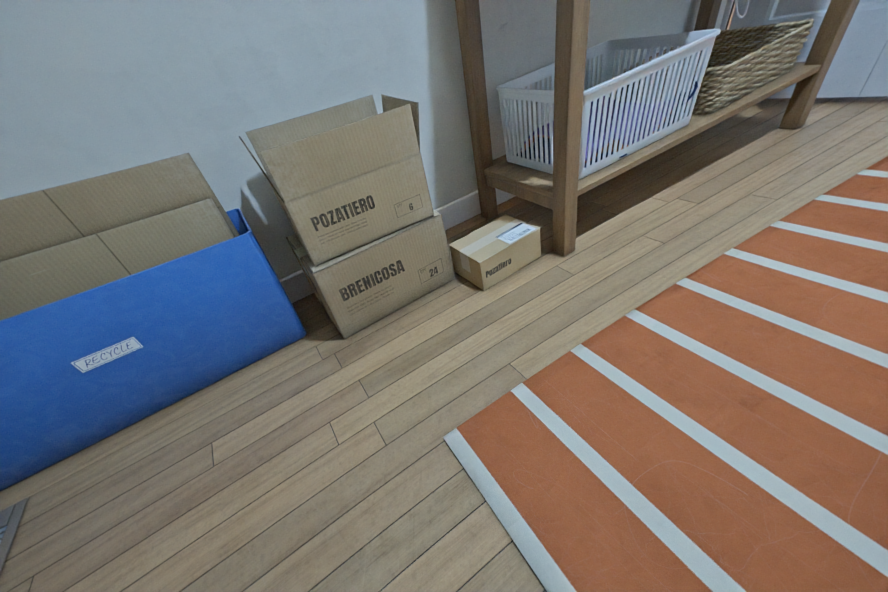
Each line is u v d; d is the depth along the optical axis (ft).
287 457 2.296
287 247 3.341
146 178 2.643
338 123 2.938
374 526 1.903
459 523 1.837
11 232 2.468
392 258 2.906
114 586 1.987
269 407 2.624
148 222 2.692
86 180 2.529
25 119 2.345
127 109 2.504
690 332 2.418
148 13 2.385
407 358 2.712
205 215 2.822
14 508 2.446
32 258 2.516
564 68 2.484
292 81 2.843
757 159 3.912
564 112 2.622
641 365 2.293
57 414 2.510
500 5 3.386
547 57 3.843
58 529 2.289
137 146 2.596
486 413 2.229
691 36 3.287
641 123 3.441
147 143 2.612
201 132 2.715
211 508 2.164
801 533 1.616
